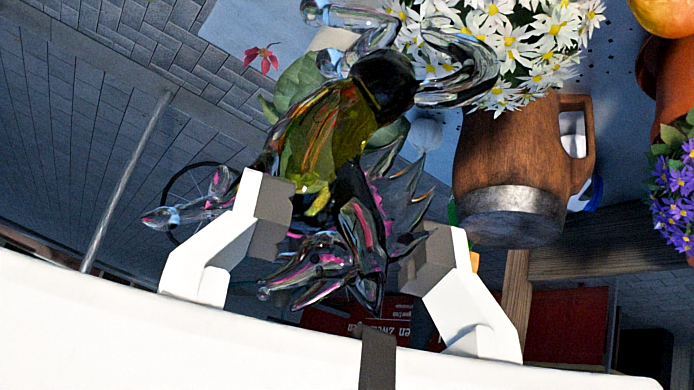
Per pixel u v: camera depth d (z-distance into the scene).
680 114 0.305
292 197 0.119
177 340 0.073
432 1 0.204
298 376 0.077
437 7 0.202
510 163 0.417
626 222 0.639
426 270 0.122
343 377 0.080
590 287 3.389
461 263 0.123
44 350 0.063
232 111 2.534
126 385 0.065
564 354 3.310
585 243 0.688
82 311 0.070
